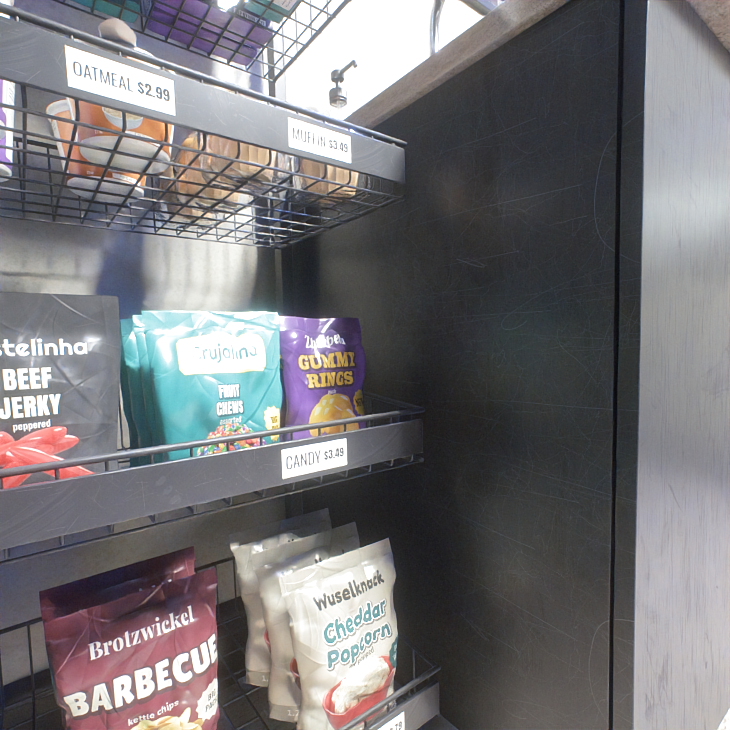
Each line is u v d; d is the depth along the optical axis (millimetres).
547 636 456
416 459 518
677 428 431
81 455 332
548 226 426
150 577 494
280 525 596
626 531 390
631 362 377
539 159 428
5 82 336
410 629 627
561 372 425
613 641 405
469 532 529
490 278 482
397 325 606
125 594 469
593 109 386
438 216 534
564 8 400
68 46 307
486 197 479
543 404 443
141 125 367
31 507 289
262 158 437
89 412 337
